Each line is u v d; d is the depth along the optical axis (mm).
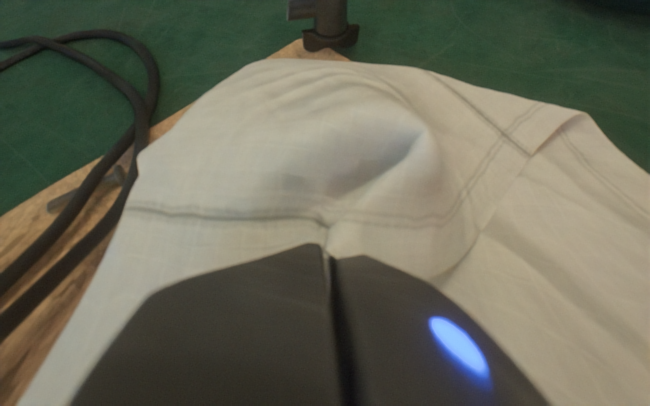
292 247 80
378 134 94
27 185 173
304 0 217
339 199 93
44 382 77
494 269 113
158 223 86
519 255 118
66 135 201
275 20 288
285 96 119
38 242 135
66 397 74
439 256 91
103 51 275
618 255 124
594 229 128
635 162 154
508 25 251
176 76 241
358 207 87
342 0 211
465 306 102
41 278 119
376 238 84
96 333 76
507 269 114
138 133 182
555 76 202
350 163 94
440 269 90
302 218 90
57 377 76
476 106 176
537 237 124
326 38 224
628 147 159
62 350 78
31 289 117
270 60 173
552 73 204
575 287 115
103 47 280
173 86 233
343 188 94
